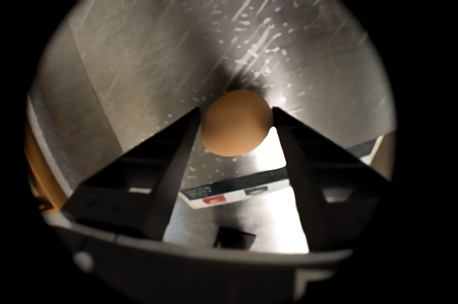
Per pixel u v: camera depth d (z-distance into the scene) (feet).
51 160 0.958
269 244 1.053
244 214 0.983
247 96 0.312
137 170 0.233
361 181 0.186
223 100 0.327
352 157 0.196
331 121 0.413
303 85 0.393
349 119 0.404
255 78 0.402
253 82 0.405
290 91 0.402
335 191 0.207
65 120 0.913
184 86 0.428
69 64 0.792
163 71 0.421
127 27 0.392
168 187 0.208
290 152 0.242
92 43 0.415
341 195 0.210
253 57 0.386
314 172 0.192
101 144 0.935
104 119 0.877
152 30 0.390
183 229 1.089
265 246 1.063
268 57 0.382
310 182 0.171
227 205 0.974
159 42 0.398
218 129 0.319
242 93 0.320
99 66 0.435
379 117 0.390
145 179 0.242
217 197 0.778
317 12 0.333
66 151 1.059
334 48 0.354
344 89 0.382
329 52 0.359
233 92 0.333
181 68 0.414
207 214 1.016
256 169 0.485
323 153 0.234
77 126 0.916
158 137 0.290
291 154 0.237
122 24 0.391
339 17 0.327
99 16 0.388
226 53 0.390
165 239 1.152
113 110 0.475
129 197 0.169
